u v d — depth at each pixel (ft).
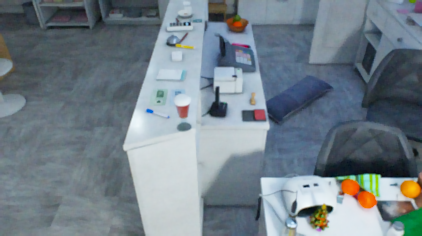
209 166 7.531
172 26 7.431
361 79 12.897
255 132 6.926
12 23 17.081
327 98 11.936
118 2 17.583
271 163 9.504
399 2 10.723
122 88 12.469
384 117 8.491
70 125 10.825
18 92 12.287
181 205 5.801
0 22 17.182
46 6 16.466
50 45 15.180
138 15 16.709
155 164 5.029
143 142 4.719
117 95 12.120
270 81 12.807
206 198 8.196
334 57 13.586
